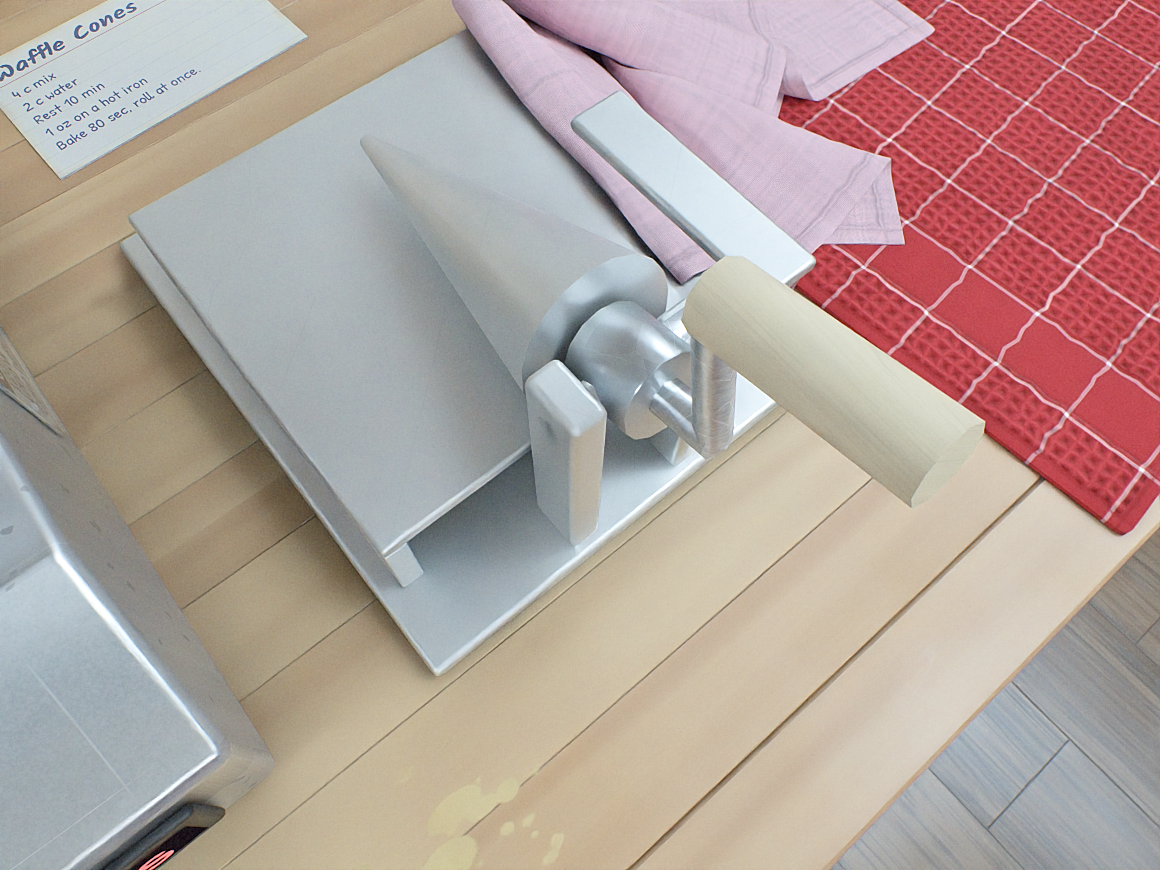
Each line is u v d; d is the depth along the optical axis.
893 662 0.333
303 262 0.346
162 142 0.447
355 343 0.329
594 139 0.309
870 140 0.443
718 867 0.302
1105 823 1.140
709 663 0.333
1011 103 0.455
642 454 0.358
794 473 0.367
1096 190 0.430
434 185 0.311
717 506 0.360
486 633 0.326
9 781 0.243
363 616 0.340
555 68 0.374
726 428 0.240
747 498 0.362
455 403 0.318
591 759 0.318
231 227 0.353
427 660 0.322
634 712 0.325
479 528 0.344
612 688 0.328
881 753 0.318
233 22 0.484
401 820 0.309
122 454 0.371
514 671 0.331
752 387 0.371
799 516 0.358
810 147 0.419
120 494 0.363
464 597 0.332
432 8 0.490
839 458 0.370
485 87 0.387
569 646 0.335
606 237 0.351
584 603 0.343
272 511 0.359
